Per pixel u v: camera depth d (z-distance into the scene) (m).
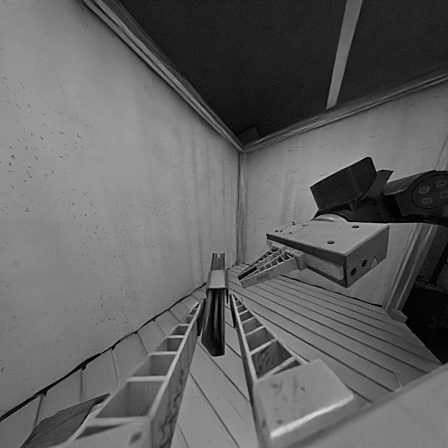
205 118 0.521
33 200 0.224
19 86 0.196
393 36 0.700
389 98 0.414
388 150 0.449
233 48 0.774
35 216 0.228
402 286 0.464
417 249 0.421
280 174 0.704
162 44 0.758
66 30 0.224
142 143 0.352
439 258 1.035
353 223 0.131
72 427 0.199
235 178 0.811
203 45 0.761
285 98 1.101
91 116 0.267
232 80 0.961
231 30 0.696
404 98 0.408
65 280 0.268
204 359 0.326
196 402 0.249
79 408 0.220
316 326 0.433
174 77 0.366
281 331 0.412
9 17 0.182
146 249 0.402
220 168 0.667
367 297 0.559
